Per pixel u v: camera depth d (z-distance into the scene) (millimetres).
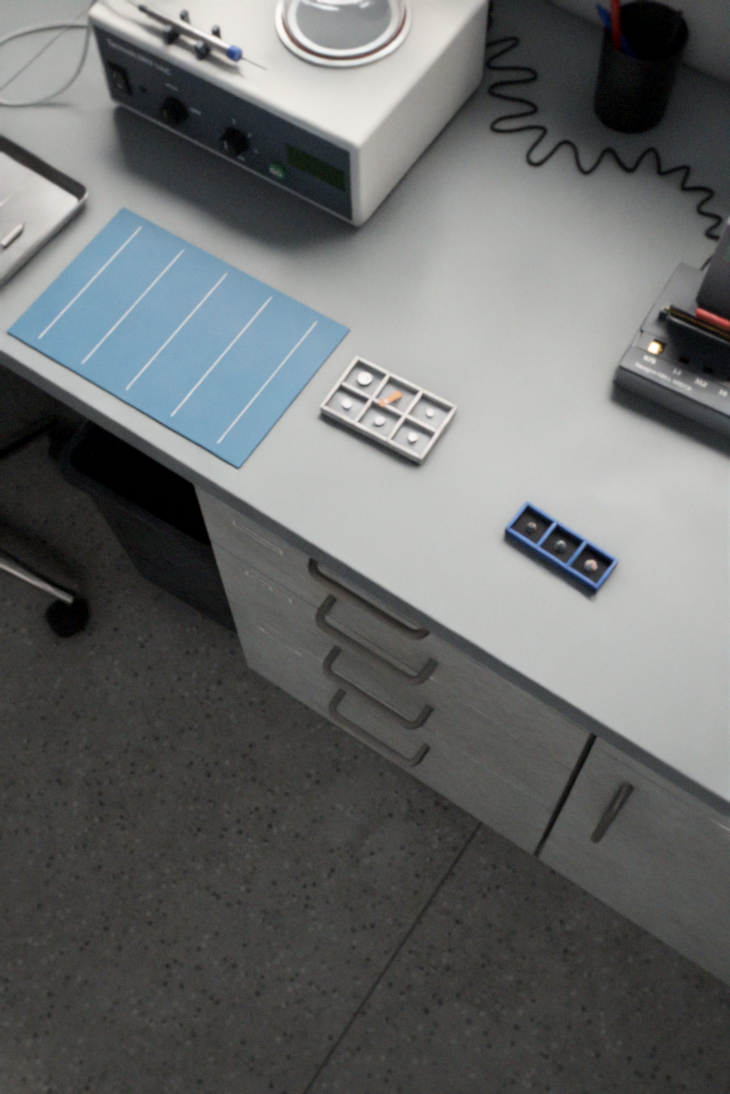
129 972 1633
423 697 1338
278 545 1232
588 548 1036
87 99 1266
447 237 1181
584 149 1223
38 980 1632
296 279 1164
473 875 1676
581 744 1161
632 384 1087
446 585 1028
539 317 1140
